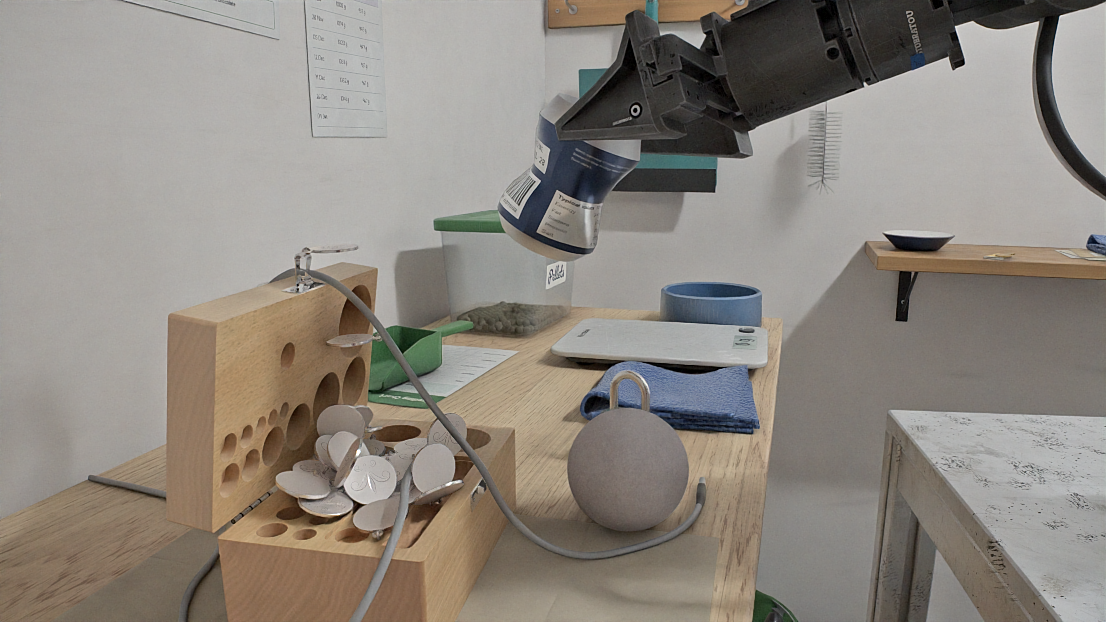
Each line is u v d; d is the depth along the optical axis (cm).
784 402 141.7
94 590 37.0
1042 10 34.3
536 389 70.7
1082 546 40.2
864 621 144.8
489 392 69.8
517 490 49.2
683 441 57.6
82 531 43.0
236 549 32.1
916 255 111.8
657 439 41.4
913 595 62.2
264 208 69.8
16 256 46.8
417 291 99.7
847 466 140.4
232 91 64.7
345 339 40.6
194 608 35.7
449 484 35.1
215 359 30.4
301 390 38.3
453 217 92.9
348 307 45.9
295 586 31.9
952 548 48.0
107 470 51.9
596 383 72.5
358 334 41.7
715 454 55.0
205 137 62.1
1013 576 38.6
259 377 34.1
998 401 130.3
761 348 78.2
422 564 30.6
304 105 74.5
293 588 31.9
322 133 77.4
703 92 37.5
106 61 52.3
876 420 137.2
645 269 145.0
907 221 129.5
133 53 54.5
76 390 51.6
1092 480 48.6
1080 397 126.0
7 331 46.5
